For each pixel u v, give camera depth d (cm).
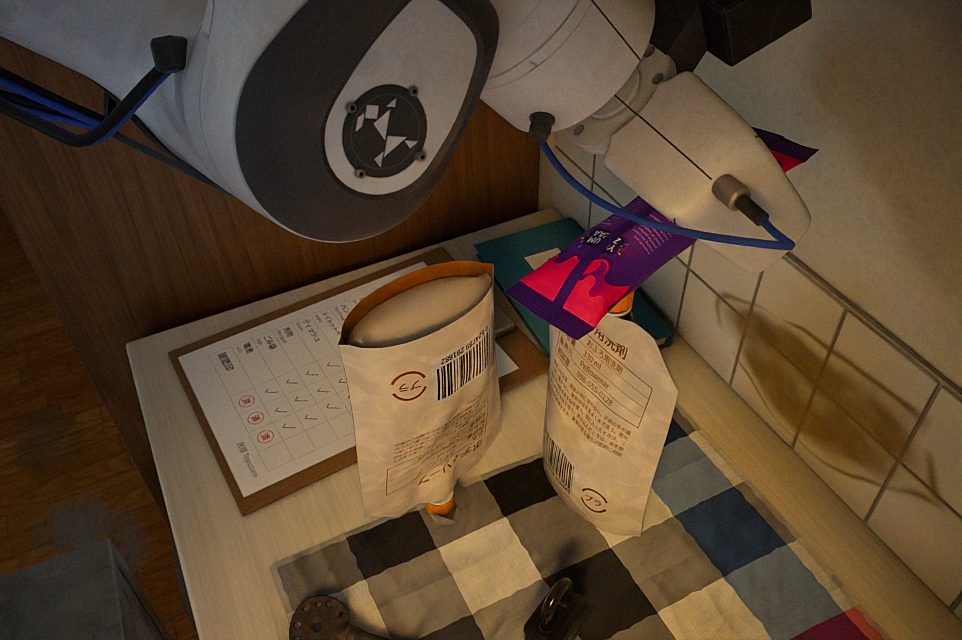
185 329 82.4
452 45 28.0
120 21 33.4
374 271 88.4
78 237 76.5
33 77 66.3
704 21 38.0
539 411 73.4
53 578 67.4
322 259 91.1
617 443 57.2
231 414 73.3
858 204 55.2
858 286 57.6
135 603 71.6
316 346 79.4
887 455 59.0
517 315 82.7
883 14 48.7
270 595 60.9
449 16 27.6
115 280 81.0
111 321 83.7
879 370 57.1
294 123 26.4
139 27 33.6
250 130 26.8
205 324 82.8
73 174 72.7
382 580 61.5
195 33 29.8
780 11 37.2
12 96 35.0
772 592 60.0
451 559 62.6
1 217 244.2
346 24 26.1
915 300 53.5
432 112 28.5
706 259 71.5
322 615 58.6
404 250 95.7
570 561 62.3
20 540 162.6
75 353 201.0
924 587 60.1
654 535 63.7
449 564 62.3
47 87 67.3
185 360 78.4
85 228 76.3
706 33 38.5
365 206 29.0
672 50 38.9
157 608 151.3
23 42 32.1
